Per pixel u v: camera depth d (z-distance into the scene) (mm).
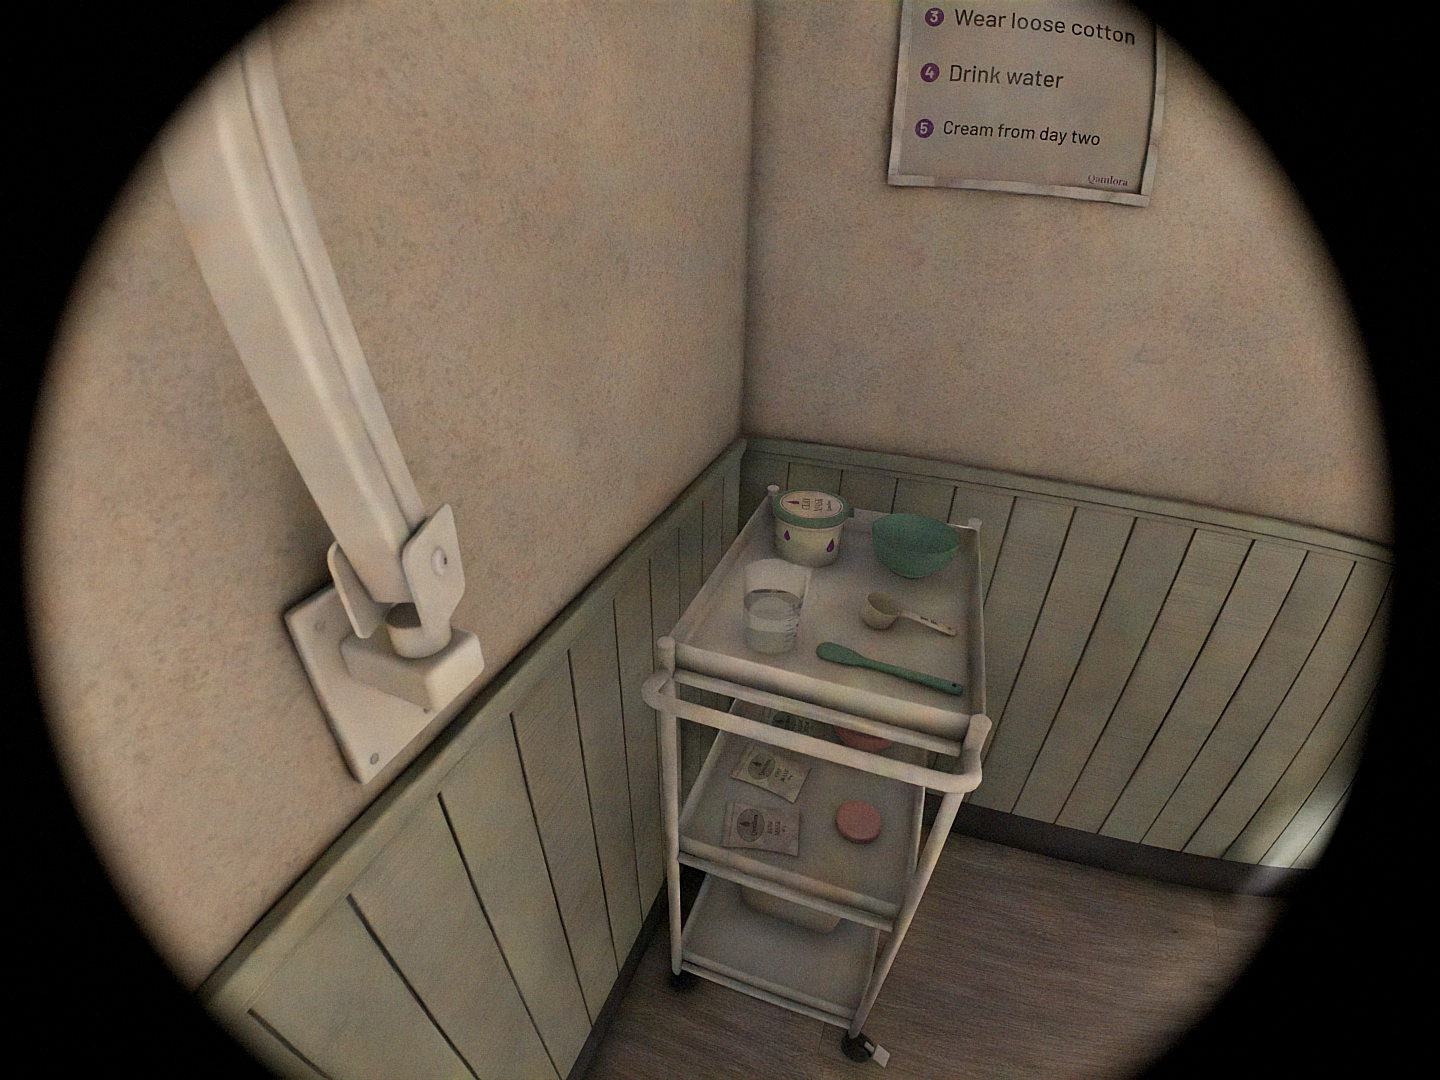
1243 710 951
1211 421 792
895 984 1043
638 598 751
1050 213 755
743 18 725
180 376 236
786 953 1017
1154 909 1132
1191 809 1077
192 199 159
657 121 581
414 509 292
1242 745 979
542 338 484
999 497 953
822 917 1006
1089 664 1024
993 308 838
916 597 796
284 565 305
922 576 813
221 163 153
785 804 907
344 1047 373
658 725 917
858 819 861
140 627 236
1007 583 1014
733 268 876
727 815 884
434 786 427
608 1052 940
